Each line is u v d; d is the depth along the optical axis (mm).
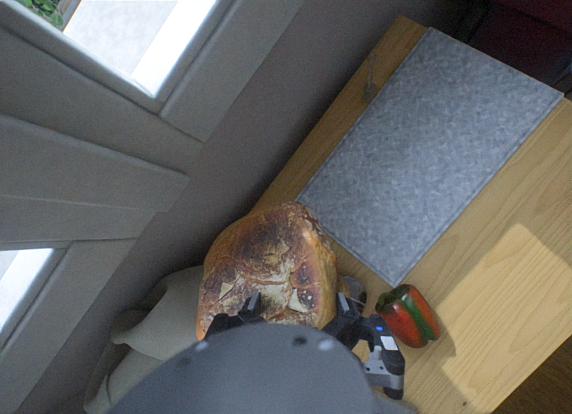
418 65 432
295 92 407
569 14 473
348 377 51
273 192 491
